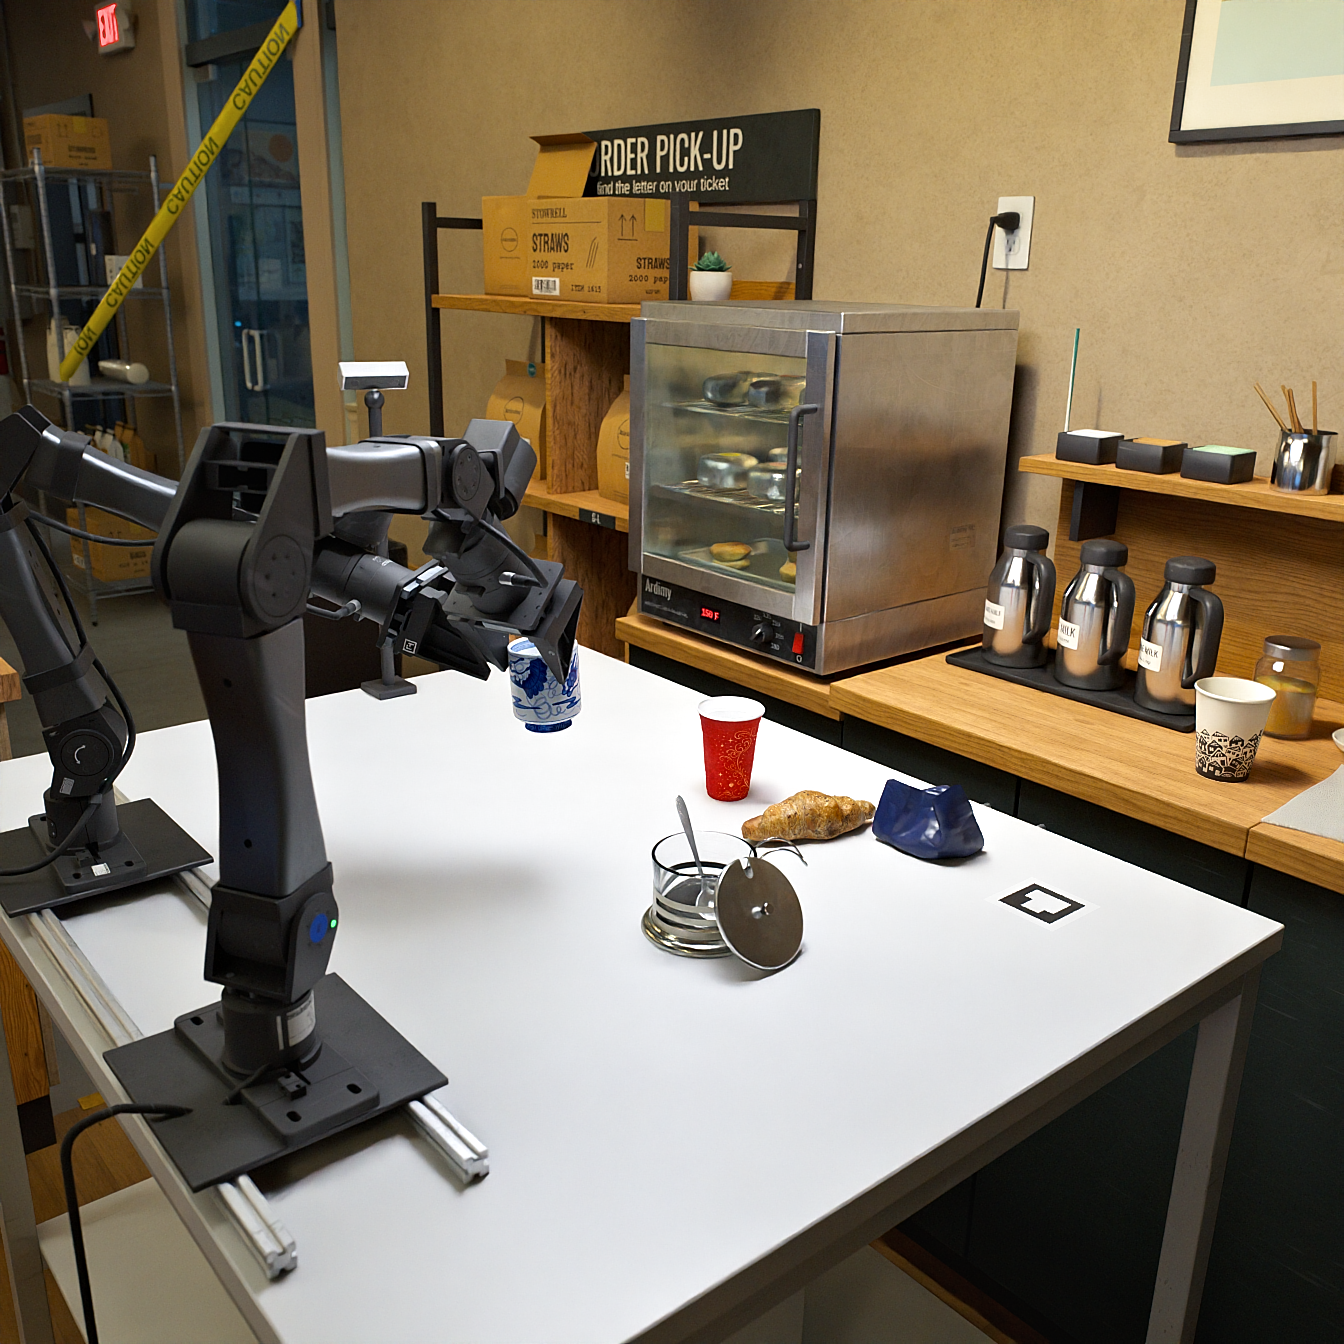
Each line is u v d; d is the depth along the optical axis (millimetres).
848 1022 1073
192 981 1113
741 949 1127
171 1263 1689
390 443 995
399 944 1180
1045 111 2043
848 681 1882
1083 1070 1046
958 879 1328
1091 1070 1056
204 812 1449
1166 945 1206
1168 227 1923
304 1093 907
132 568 5522
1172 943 1210
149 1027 1046
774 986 1124
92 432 5598
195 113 5075
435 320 2945
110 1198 1802
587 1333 757
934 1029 1066
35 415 1192
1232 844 1431
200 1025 987
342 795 1502
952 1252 2007
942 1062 1022
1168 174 1908
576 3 2873
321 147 4224
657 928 1194
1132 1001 1113
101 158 5127
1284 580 1860
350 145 3771
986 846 1405
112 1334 1576
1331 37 1689
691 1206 860
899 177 2283
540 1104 961
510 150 3166
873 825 1410
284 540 831
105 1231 1741
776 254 2546
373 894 1271
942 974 1149
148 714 4352
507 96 3135
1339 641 1816
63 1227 1747
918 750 1793
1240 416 1892
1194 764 1592
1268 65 1756
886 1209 922
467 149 3309
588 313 2486
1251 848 1415
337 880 1298
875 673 1922
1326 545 1805
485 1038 1041
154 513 1190
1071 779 1580
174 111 5103
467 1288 788
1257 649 1910
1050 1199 1758
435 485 1006
